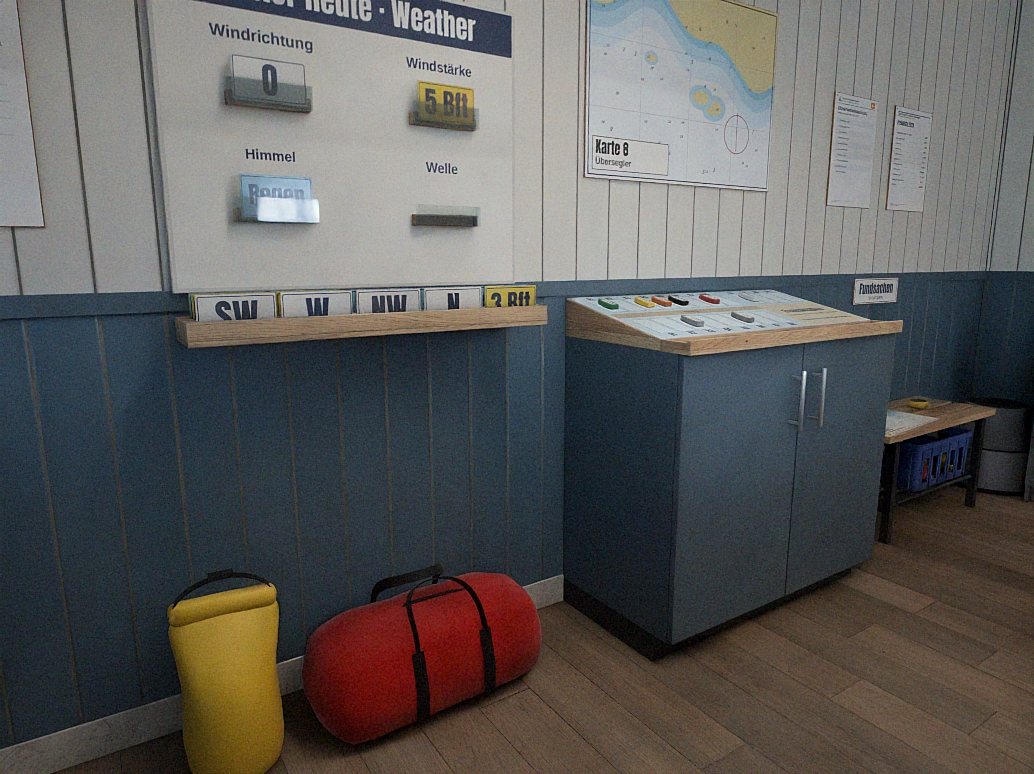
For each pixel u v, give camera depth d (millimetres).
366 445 1745
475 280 1818
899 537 2679
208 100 1407
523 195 1885
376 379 1733
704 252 2312
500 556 2037
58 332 1346
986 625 2037
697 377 1682
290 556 1679
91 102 1317
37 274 1312
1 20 1217
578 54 1914
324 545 1724
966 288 3376
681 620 1796
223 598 1403
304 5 1479
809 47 2446
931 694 1715
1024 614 2097
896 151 2836
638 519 1846
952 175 3132
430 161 1696
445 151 1714
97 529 1437
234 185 1459
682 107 2145
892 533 2718
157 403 1464
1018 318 3357
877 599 2194
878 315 2969
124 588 1484
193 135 1402
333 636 1544
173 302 1444
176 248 1417
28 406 1337
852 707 1667
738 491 1843
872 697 1705
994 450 3167
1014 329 3376
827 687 1746
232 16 1407
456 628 1607
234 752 1383
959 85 3046
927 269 3137
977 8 3031
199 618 1382
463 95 1681
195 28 1374
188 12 1363
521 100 1836
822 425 2015
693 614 1820
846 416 2079
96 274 1366
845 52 2564
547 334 2004
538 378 2012
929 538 2669
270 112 1476
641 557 1852
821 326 2070
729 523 1843
